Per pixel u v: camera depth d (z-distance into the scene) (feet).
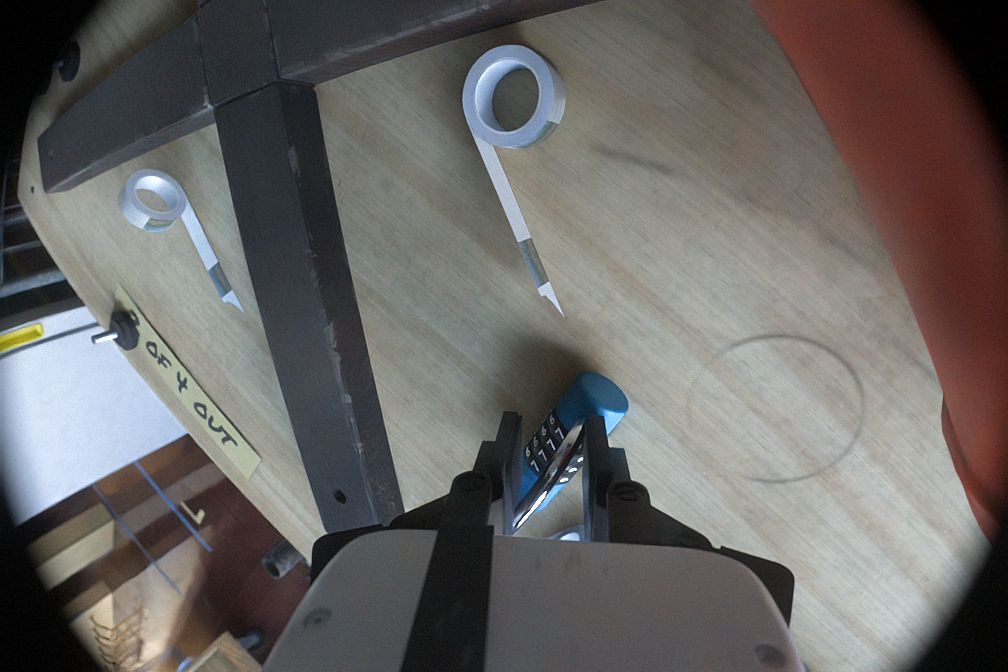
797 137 0.473
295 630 0.260
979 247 0.190
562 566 0.311
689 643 0.244
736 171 0.509
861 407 0.529
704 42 0.479
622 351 0.631
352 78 0.662
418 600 0.280
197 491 5.472
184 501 5.752
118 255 1.075
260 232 0.722
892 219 0.254
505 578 0.299
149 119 0.756
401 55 0.608
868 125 0.225
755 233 0.521
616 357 0.637
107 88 0.787
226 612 6.548
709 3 0.463
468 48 0.583
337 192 0.737
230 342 0.977
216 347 1.005
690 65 0.492
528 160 0.600
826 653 0.646
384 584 0.295
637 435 0.662
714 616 0.264
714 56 0.479
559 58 0.544
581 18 0.519
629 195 0.564
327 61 0.586
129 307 1.115
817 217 0.490
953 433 0.331
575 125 0.563
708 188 0.527
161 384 1.170
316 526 1.068
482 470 0.501
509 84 0.578
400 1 0.515
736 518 0.640
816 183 0.479
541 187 0.604
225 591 6.216
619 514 0.402
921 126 0.190
